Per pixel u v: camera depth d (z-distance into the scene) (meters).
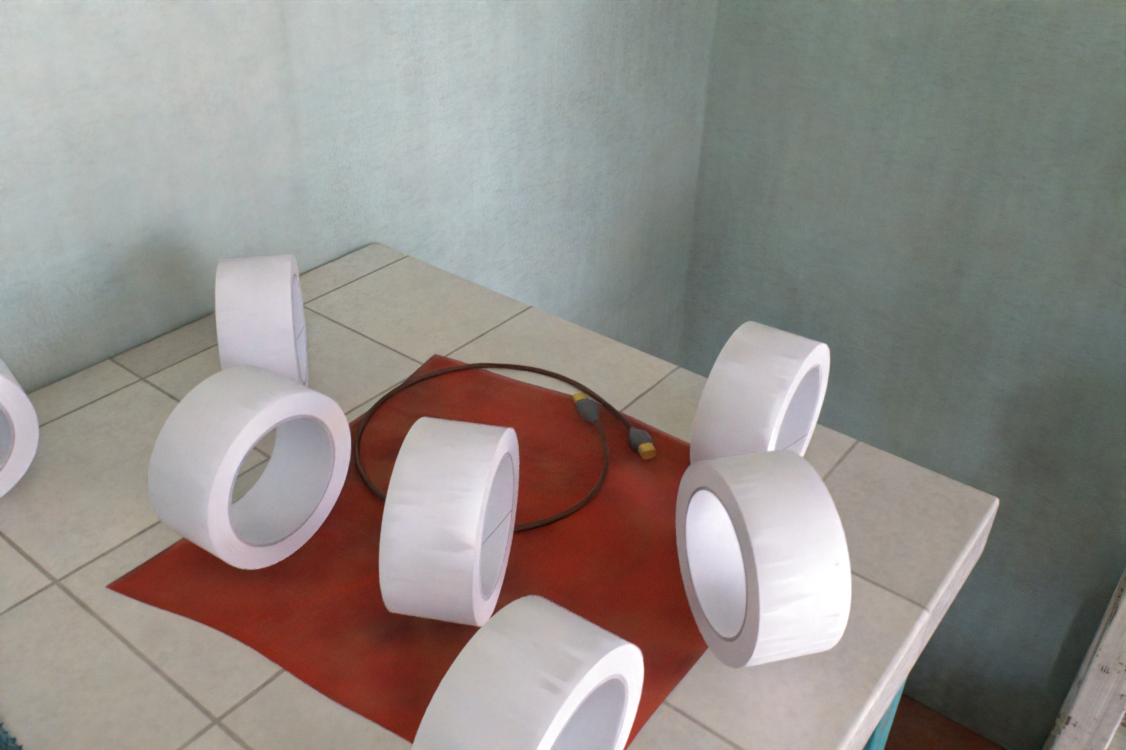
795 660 0.529
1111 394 1.195
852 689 0.514
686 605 0.559
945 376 1.321
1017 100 1.123
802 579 0.466
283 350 0.650
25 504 0.617
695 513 0.544
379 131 0.909
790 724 0.494
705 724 0.493
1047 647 1.398
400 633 0.536
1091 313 1.170
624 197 1.295
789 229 1.375
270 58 0.788
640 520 0.620
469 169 1.028
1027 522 1.336
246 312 0.645
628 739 0.483
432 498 0.486
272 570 0.574
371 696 0.500
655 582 0.574
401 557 0.486
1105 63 1.053
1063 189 1.132
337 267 0.901
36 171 0.671
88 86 0.679
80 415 0.698
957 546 0.608
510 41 1.008
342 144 0.879
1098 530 1.278
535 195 1.136
